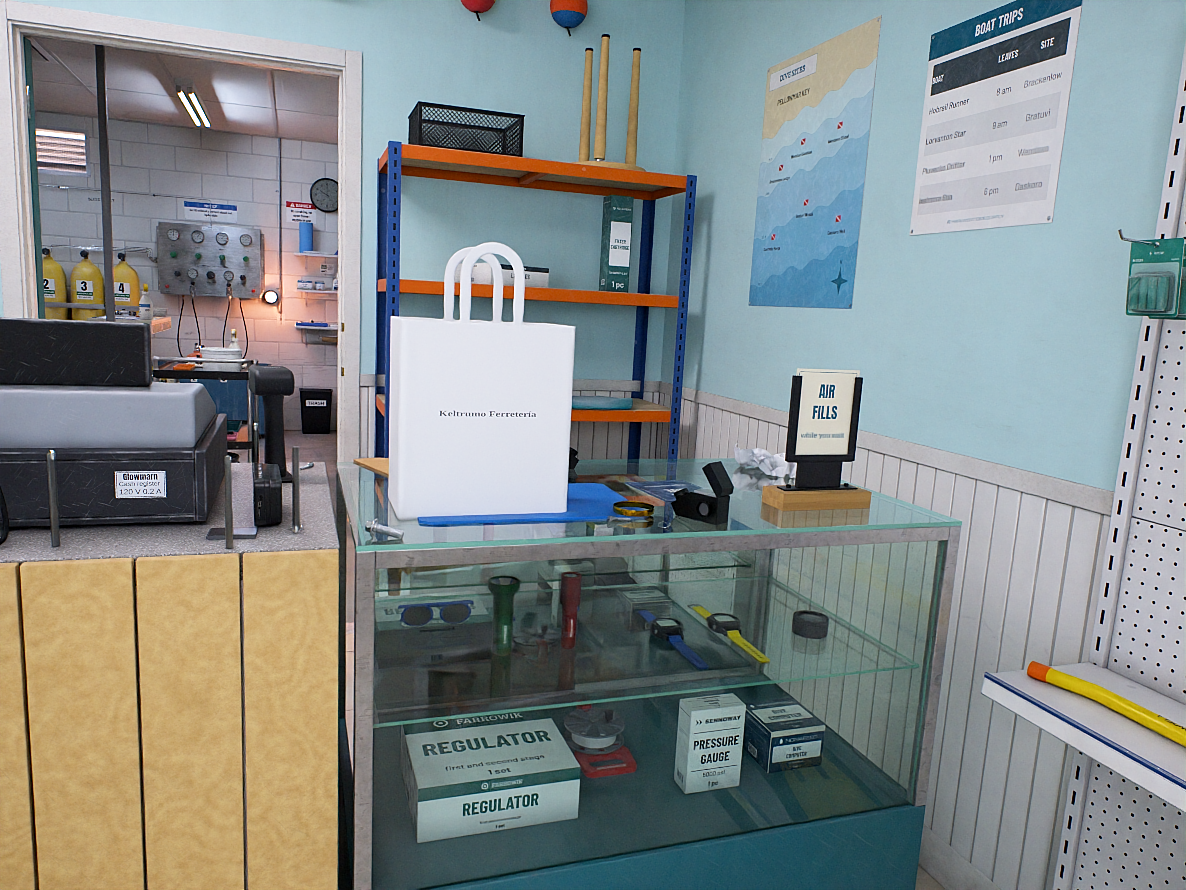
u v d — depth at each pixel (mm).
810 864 1470
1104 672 1487
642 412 3048
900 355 2099
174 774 1073
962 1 1899
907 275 2074
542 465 1318
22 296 2694
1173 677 1394
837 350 2343
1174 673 1393
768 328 2685
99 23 2636
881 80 2162
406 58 2954
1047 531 1692
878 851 1517
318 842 1151
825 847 1474
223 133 7311
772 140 2653
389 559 1133
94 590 1006
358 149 2944
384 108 2959
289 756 1117
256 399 4924
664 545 1267
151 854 1080
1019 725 1759
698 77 3142
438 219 3083
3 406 1094
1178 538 1385
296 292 7724
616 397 3432
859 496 1498
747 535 1313
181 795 1080
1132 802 1464
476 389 1263
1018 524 1760
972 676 1882
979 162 1851
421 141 2686
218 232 7320
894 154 2117
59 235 7045
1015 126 1758
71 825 1042
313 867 1155
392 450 1329
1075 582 1632
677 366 3060
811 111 2452
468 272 1230
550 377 1298
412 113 2811
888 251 2140
